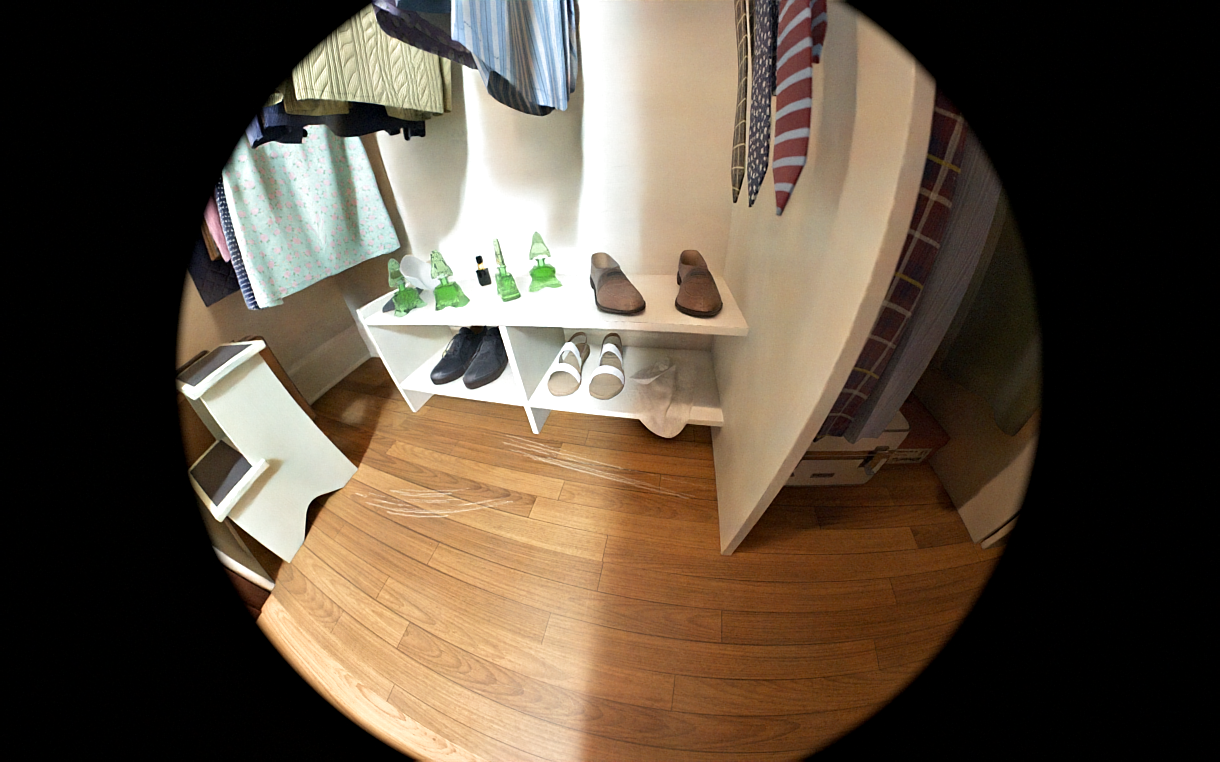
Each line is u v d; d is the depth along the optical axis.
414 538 0.516
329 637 0.313
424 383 0.790
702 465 0.652
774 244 0.345
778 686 0.278
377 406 0.906
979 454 0.387
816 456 0.491
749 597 0.404
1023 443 0.276
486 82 0.255
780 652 0.320
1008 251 0.227
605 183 0.640
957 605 0.267
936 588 0.312
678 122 0.525
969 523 0.371
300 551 0.444
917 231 0.171
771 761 0.188
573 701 0.295
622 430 0.766
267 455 0.413
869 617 0.322
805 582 0.404
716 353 0.748
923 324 0.212
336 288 1.030
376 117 0.406
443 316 0.598
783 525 0.504
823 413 0.236
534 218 0.727
